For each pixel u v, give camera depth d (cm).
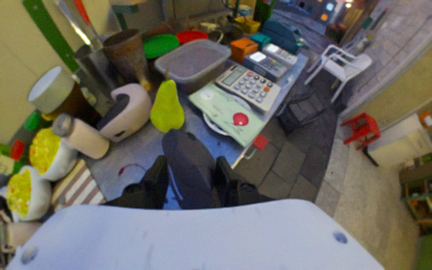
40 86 9.4
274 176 109.1
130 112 19.5
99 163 20.2
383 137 100.1
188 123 25.8
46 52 13.7
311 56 232.2
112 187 18.7
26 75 11.6
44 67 15.0
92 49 19.2
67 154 15.8
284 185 105.8
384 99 86.6
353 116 131.9
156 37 30.0
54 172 13.4
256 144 31.9
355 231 82.8
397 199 95.8
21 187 8.4
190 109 27.4
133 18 27.1
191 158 9.6
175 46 27.8
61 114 12.4
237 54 34.8
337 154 124.2
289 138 128.1
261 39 37.2
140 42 18.3
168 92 16.7
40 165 11.9
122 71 20.2
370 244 72.6
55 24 11.8
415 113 58.3
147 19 30.7
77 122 14.7
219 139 24.8
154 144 23.2
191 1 36.4
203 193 12.7
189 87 26.3
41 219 11.9
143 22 30.5
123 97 20.4
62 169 14.8
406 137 66.5
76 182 17.4
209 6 43.0
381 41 92.7
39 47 11.5
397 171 119.0
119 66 18.9
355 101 122.9
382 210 90.7
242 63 36.6
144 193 5.8
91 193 17.2
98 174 19.3
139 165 21.1
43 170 12.3
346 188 105.6
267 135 127.4
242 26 48.0
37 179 11.8
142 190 5.8
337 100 157.3
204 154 11.6
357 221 87.9
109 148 21.8
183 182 9.6
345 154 125.2
